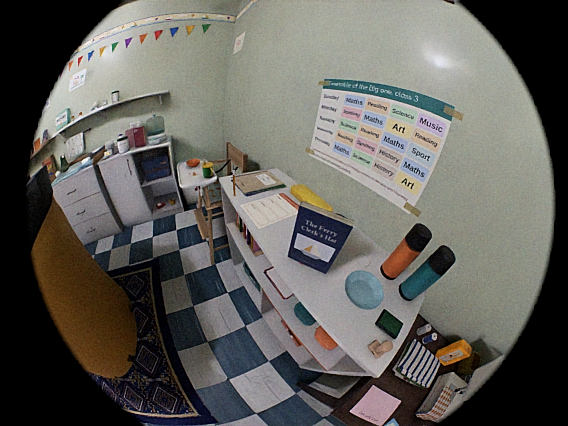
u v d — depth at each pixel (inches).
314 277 14.91
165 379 13.10
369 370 7.06
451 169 10.70
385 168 17.45
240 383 19.83
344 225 11.62
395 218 17.86
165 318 27.91
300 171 31.35
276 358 27.41
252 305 39.21
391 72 12.11
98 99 20.57
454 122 8.81
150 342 19.98
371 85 14.92
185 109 54.19
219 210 71.33
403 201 16.45
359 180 21.13
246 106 44.06
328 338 16.35
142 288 31.86
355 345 9.18
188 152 66.98
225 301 38.39
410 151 14.19
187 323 29.51
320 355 15.87
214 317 33.53
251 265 27.88
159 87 40.06
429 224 14.07
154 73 34.31
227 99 57.90
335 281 14.73
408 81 11.07
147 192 53.70
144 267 37.87
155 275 37.38
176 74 41.32
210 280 42.74
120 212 42.45
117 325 14.02
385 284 14.63
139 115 40.99
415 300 12.58
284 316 20.85
